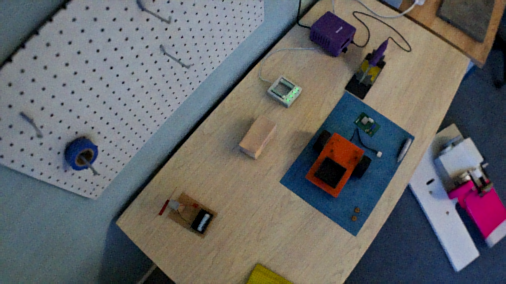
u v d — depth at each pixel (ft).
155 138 2.611
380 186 2.689
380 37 3.307
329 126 2.934
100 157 1.998
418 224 4.849
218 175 2.834
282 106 3.050
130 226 2.699
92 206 2.369
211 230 2.654
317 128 2.944
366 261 4.705
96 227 2.609
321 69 3.183
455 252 4.529
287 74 3.182
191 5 1.840
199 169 2.865
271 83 3.107
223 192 2.773
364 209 2.625
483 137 5.326
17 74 1.132
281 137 2.933
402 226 4.863
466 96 5.676
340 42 3.007
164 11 1.684
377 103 3.004
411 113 2.942
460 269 4.412
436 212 4.815
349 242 2.539
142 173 2.775
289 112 3.022
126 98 1.881
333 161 2.602
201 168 2.868
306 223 2.627
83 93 1.546
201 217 2.683
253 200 2.731
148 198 2.789
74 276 2.748
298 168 2.803
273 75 3.187
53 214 1.979
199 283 2.488
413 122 2.905
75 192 1.964
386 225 4.894
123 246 3.367
